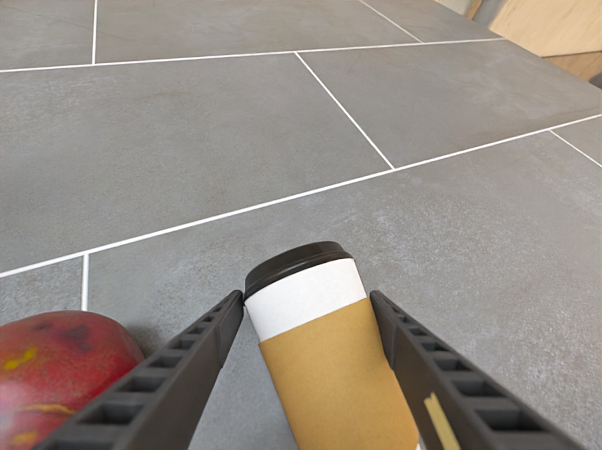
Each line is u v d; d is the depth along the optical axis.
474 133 0.295
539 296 0.180
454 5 0.855
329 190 0.216
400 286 0.172
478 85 0.373
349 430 0.083
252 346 0.141
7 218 0.167
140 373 0.064
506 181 0.251
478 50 0.460
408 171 0.242
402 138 0.272
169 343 0.077
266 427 0.121
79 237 0.166
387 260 0.183
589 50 1.452
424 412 0.068
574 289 0.187
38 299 0.142
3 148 0.201
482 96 0.354
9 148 0.202
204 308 0.149
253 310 0.110
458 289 0.176
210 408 0.123
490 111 0.331
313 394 0.088
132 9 0.386
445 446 0.057
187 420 0.068
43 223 0.168
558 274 0.193
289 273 0.101
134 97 0.259
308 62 0.351
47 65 0.274
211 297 0.153
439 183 0.238
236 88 0.291
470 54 0.443
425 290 0.173
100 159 0.206
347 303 0.102
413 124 0.291
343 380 0.088
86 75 0.272
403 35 0.459
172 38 0.345
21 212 0.171
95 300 0.145
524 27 1.080
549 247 0.208
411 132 0.281
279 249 0.178
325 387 0.088
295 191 0.211
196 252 0.169
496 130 0.305
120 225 0.174
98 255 0.160
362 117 0.287
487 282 0.182
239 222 0.187
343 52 0.384
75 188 0.187
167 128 0.238
